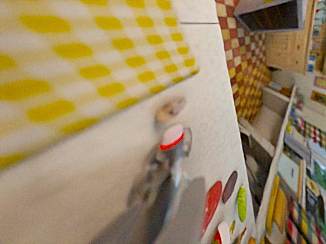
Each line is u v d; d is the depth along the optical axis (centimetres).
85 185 8.2
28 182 6.7
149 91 9.8
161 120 10.1
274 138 157.5
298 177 97.8
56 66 6.4
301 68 162.3
